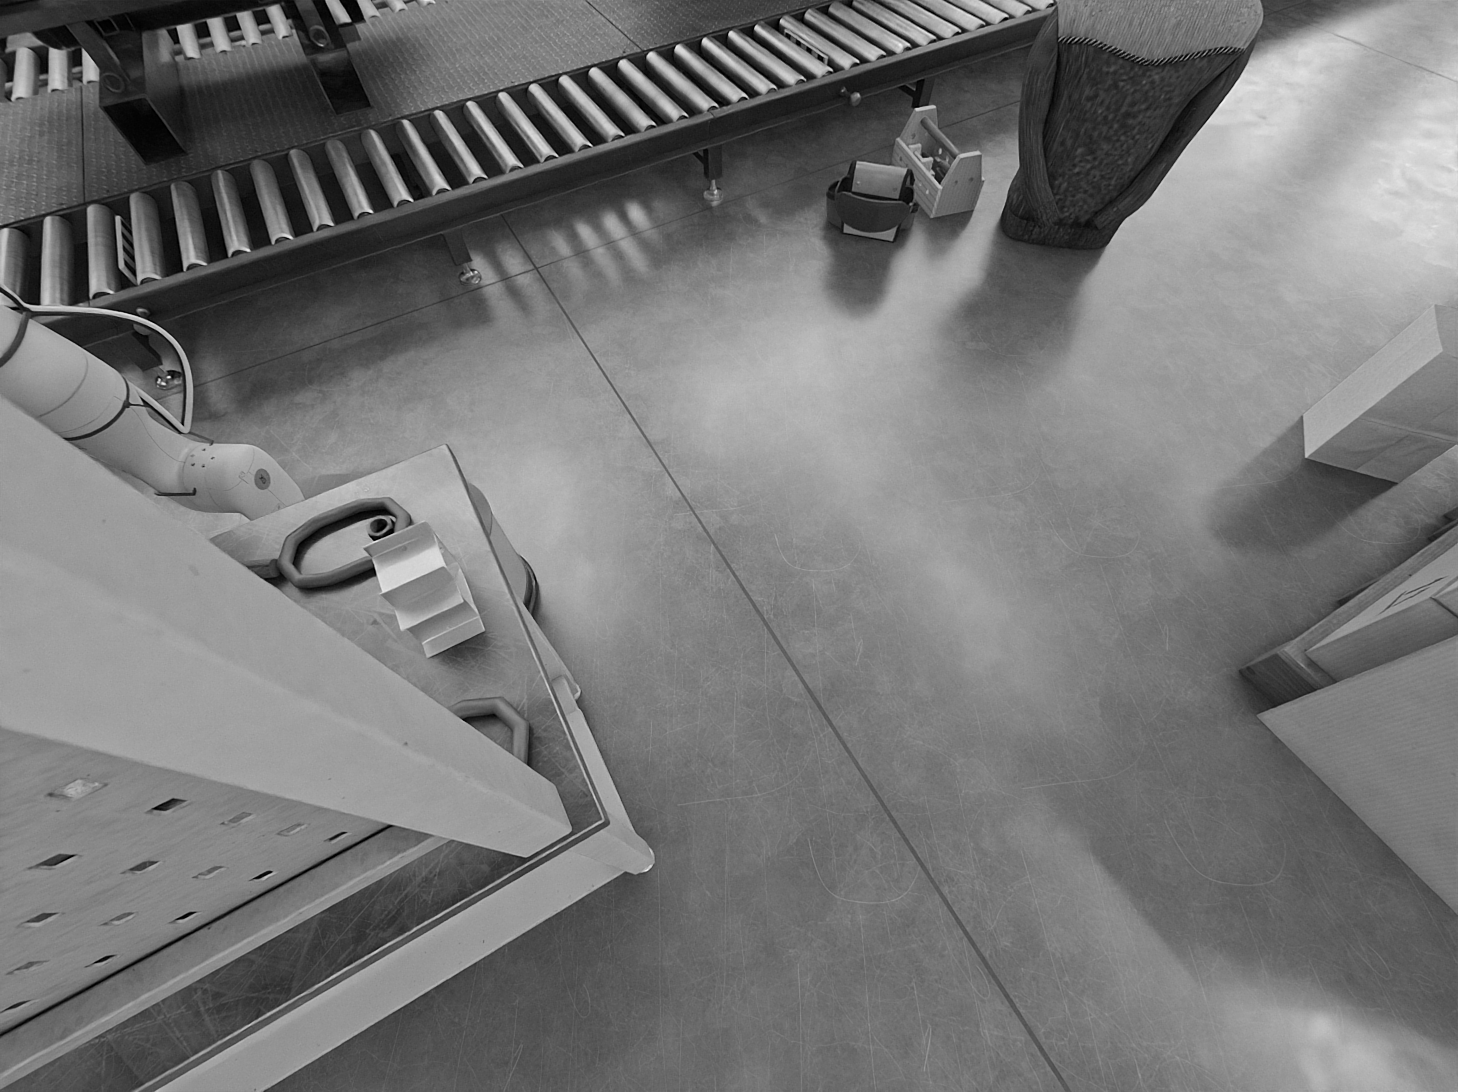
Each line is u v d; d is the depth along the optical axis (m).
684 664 1.290
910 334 1.784
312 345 1.825
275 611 0.180
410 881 0.458
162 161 1.868
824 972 1.013
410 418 1.666
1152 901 1.052
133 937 0.298
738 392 1.684
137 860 0.247
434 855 0.466
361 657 0.227
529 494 1.526
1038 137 1.749
